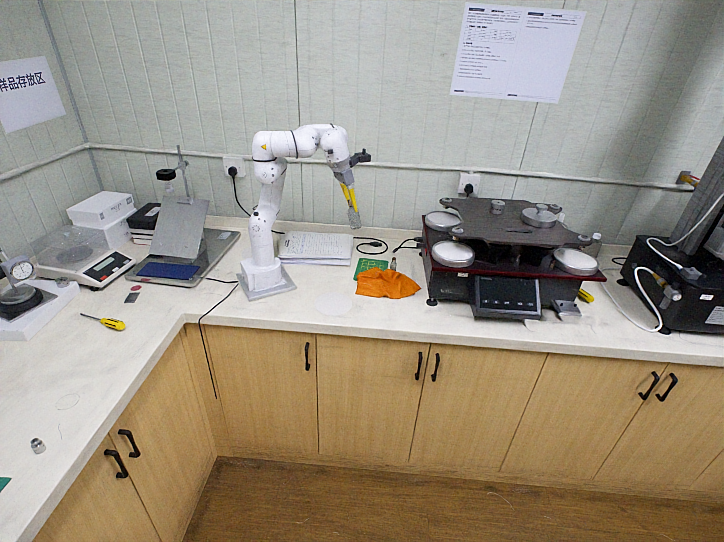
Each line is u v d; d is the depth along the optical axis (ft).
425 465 5.874
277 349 4.790
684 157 5.292
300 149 3.929
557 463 5.602
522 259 4.653
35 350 3.878
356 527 5.342
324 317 4.501
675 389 4.665
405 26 4.720
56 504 2.816
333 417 5.414
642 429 5.085
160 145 5.728
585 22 4.571
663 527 5.521
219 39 4.939
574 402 4.909
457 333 4.369
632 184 5.474
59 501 2.844
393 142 5.463
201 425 5.431
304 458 6.006
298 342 4.701
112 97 5.414
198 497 5.534
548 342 4.316
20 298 4.093
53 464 2.924
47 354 3.840
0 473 2.852
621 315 4.784
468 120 5.238
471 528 5.396
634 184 5.471
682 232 4.807
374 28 4.754
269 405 5.375
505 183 5.661
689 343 4.401
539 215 4.700
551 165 5.475
